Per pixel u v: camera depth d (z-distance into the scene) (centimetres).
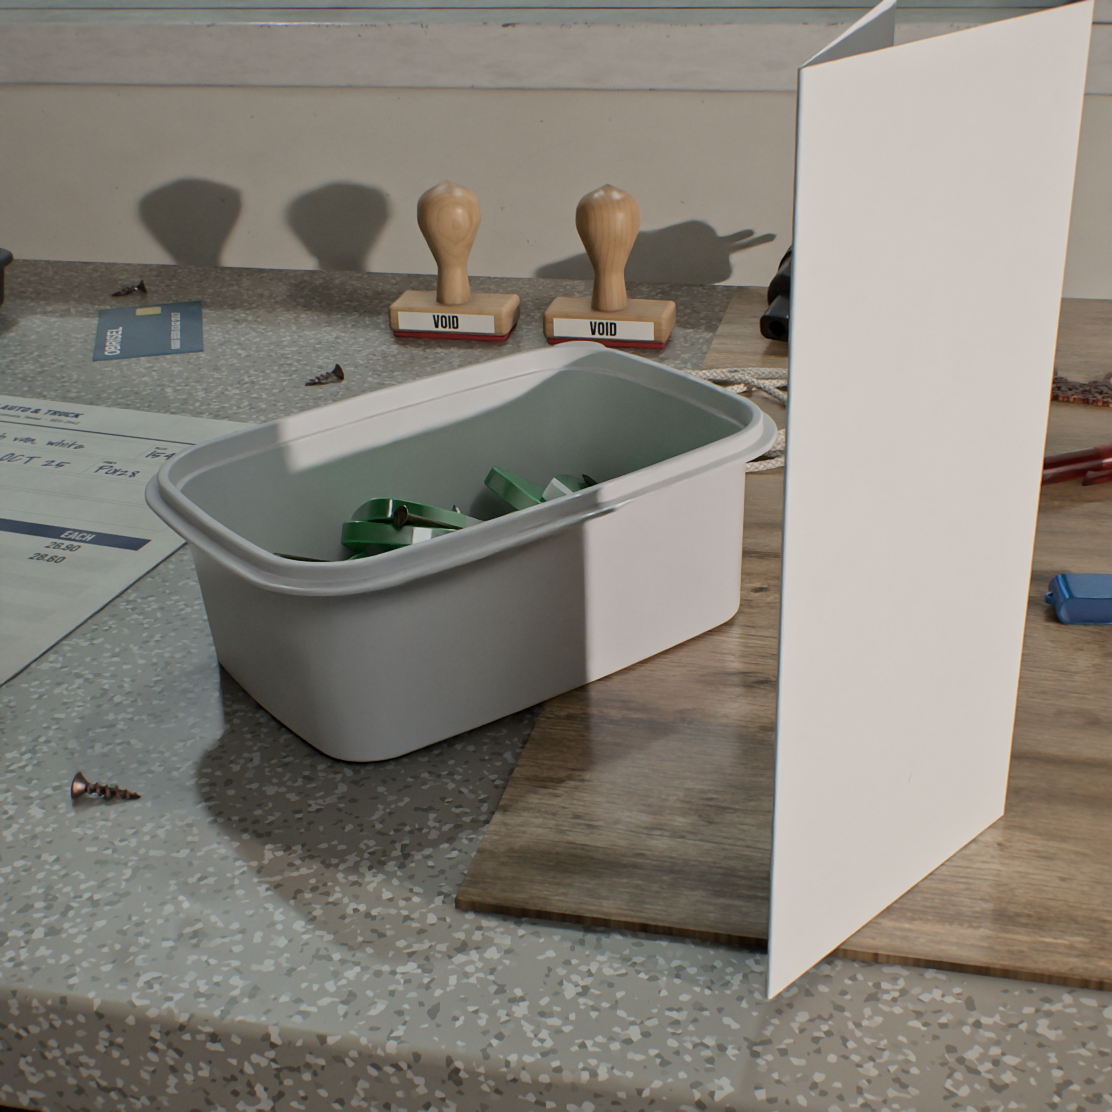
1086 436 67.5
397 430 56.6
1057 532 59.4
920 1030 37.2
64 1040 39.6
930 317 33.8
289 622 46.0
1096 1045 36.6
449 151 91.7
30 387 78.0
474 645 47.5
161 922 41.6
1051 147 35.2
